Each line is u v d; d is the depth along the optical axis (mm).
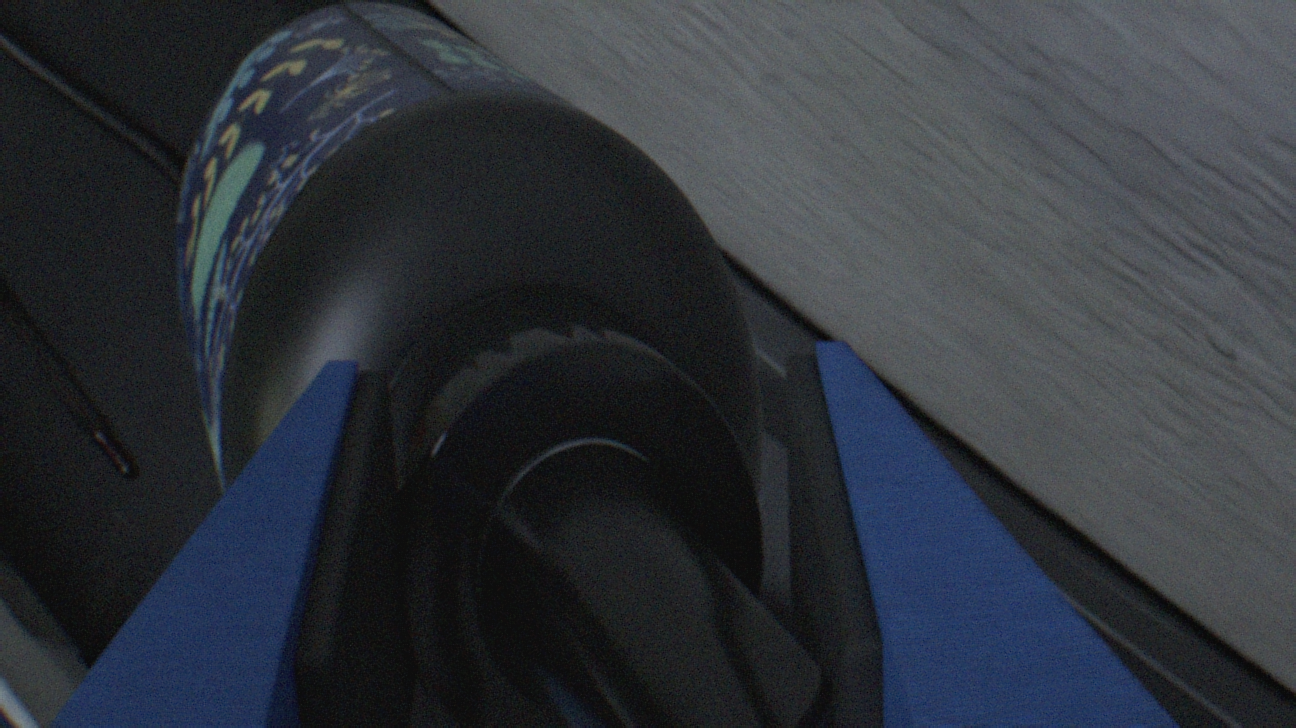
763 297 458
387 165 136
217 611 89
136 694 81
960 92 274
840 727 97
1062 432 385
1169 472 356
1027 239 305
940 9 255
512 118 141
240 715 81
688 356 144
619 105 423
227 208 158
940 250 342
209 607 89
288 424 109
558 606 110
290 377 131
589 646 106
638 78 392
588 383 122
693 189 437
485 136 139
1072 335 329
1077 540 443
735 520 128
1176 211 255
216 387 141
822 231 387
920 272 362
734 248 456
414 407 124
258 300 134
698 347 145
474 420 118
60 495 523
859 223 364
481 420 119
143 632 86
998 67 258
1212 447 327
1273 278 251
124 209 551
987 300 347
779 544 529
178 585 90
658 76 380
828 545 103
